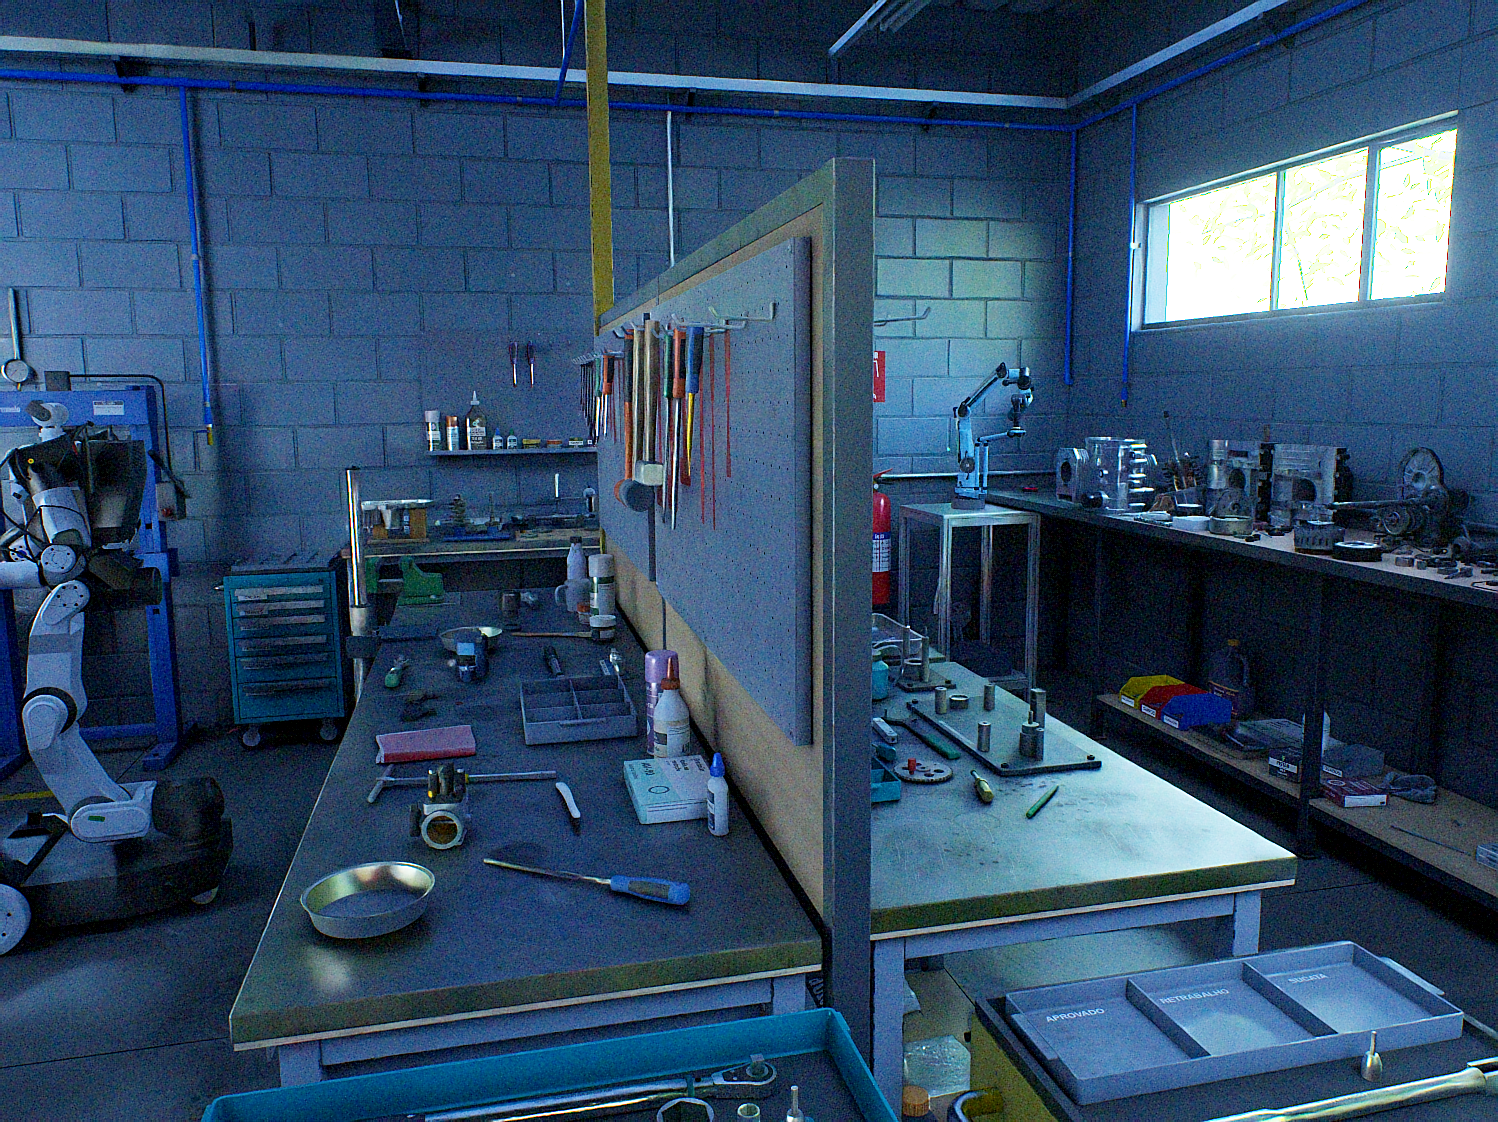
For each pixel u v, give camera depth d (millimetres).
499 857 1473
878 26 5388
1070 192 5701
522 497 5285
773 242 1375
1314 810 3519
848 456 1177
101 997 2811
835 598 1196
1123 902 1399
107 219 4713
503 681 2373
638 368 2009
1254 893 1462
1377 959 1274
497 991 1165
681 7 5155
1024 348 5797
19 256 4655
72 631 3195
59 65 4595
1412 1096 1050
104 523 3115
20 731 4602
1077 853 1468
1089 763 1798
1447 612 3573
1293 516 4063
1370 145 3914
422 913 1286
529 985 1173
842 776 1226
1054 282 5787
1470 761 3551
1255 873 1440
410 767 1831
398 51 4796
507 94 5024
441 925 1286
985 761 1815
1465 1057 1132
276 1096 1065
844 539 1189
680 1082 1108
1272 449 4062
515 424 5211
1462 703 3571
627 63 5130
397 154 4952
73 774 3220
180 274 4810
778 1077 1149
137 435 4528
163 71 4688
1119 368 5410
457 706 2186
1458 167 3504
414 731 2000
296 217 4886
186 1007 2761
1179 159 4881
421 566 5217
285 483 5025
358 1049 1155
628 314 2745
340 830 1569
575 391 5256
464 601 3291
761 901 1339
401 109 4931
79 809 3204
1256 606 4514
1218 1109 1054
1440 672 3599
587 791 1713
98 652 4937
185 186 4766
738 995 1251
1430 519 3433
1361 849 3635
